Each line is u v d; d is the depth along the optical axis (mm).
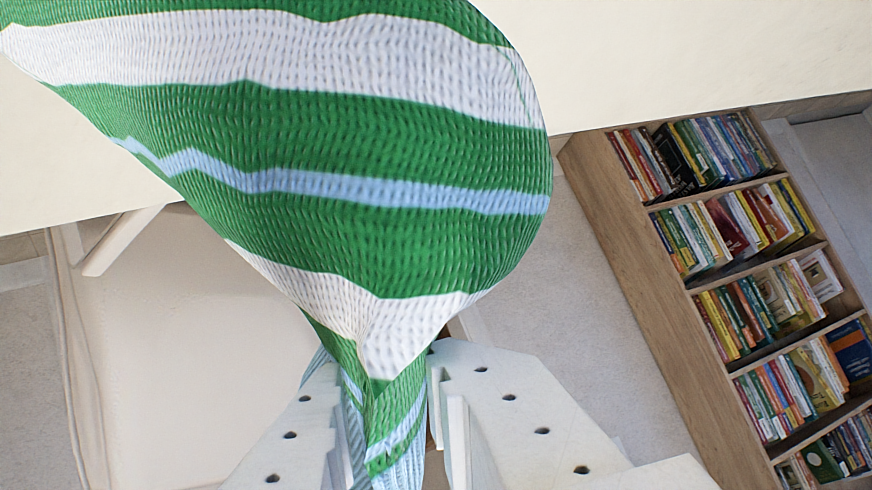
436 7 102
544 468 81
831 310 2768
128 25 111
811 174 3372
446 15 102
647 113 483
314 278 104
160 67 108
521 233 109
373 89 98
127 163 309
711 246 2530
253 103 102
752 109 2956
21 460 1757
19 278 1970
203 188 110
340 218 98
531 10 323
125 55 113
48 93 248
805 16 433
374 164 96
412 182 97
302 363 1219
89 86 125
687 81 459
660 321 2483
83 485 953
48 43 129
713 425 2330
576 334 2509
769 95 541
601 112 454
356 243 98
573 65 385
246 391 1109
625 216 2543
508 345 2404
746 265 2894
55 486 1758
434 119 99
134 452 950
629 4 348
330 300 104
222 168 106
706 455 2387
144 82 111
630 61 405
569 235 2707
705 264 2474
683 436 2450
